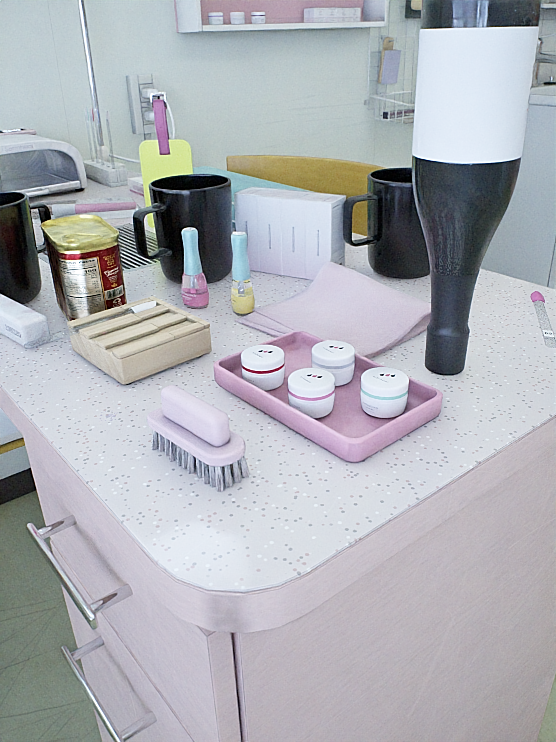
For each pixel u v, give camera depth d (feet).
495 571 1.763
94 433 1.433
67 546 1.760
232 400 1.543
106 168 3.820
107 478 1.285
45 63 4.139
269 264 2.328
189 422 1.257
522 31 1.210
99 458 1.347
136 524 1.160
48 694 3.552
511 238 6.847
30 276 2.120
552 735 3.252
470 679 1.947
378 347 1.738
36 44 4.066
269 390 1.548
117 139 4.617
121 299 1.943
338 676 1.412
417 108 1.357
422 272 2.230
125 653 1.613
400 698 1.667
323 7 5.265
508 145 1.308
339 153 5.969
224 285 2.251
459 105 1.270
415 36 6.044
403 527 1.190
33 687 3.594
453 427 1.410
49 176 3.912
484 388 1.557
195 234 1.969
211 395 1.568
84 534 1.554
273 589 1.027
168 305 1.838
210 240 2.174
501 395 1.525
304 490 1.232
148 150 2.804
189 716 1.328
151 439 1.405
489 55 1.217
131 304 1.854
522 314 1.948
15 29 3.962
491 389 1.552
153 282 2.302
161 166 2.834
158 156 2.814
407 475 1.264
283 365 1.540
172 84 4.727
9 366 1.742
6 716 3.439
